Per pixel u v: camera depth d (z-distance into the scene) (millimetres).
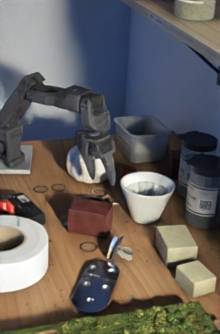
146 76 1863
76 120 2044
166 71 1714
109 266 1093
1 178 1389
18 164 1427
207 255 1154
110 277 1067
